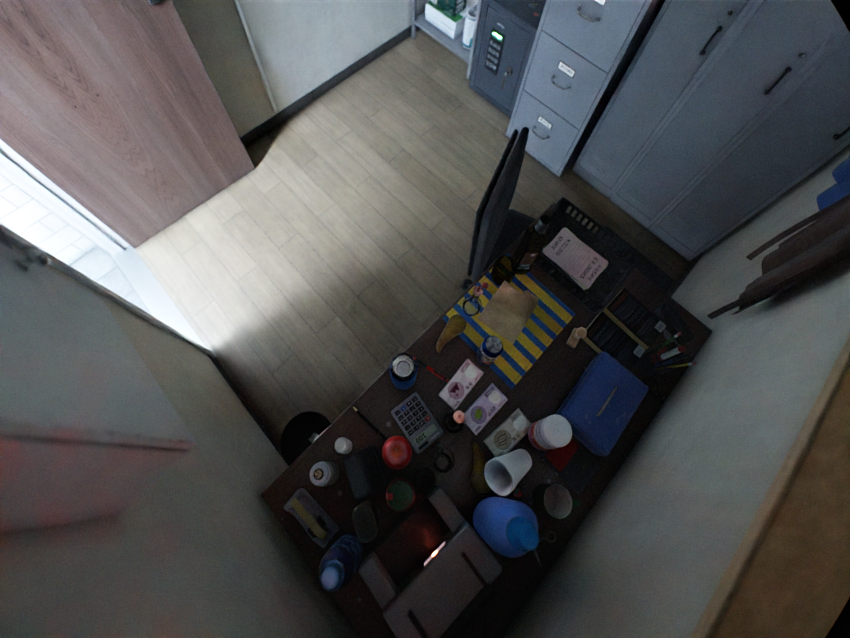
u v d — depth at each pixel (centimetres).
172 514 69.8
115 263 208.6
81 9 132.7
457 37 265.2
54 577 42.7
